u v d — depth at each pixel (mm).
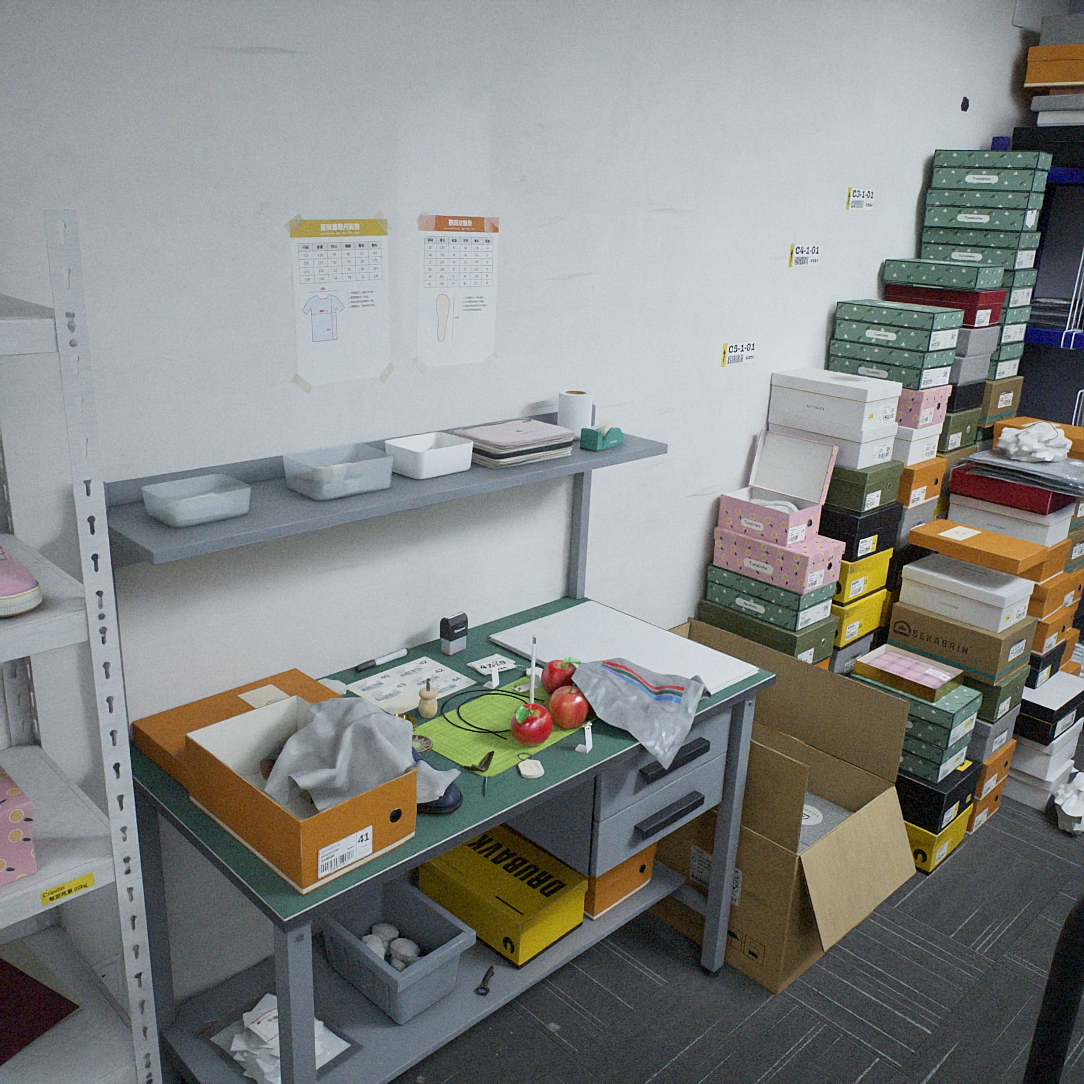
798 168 2831
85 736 1796
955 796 2848
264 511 1714
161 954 1948
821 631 2877
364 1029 2015
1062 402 4010
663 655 2258
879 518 2935
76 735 1784
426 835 1618
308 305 1881
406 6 1864
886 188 3178
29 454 1608
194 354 1755
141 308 1671
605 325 2452
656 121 2393
